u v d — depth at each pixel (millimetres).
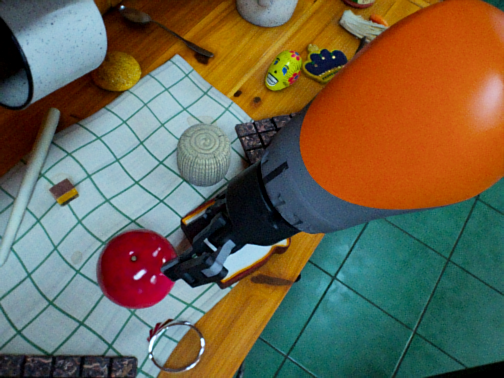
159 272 498
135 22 775
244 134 698
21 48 304
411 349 1492
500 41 248
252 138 697
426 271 1629
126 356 542
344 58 807
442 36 257
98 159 660
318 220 351
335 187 320
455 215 1755
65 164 649
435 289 1602
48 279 572
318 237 648
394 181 290
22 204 597
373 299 1555
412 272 1620
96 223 614
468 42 250
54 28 324
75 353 536
